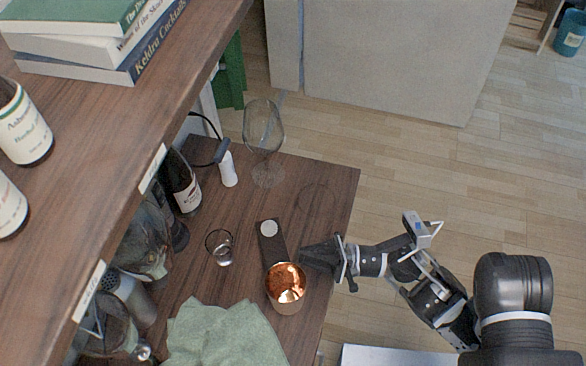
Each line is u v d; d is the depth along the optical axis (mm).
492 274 559
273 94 2432
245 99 2412
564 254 1867
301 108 2371
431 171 2134
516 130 2286
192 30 467
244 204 1010
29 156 348
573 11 2548
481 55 1890
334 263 721
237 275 913
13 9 389
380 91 2244
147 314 805
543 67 2585
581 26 2428
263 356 814
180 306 873
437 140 2244
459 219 1980
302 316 863
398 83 2166
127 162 366
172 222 886
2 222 303
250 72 2536
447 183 2093
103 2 386
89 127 389
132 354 746
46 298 296
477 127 2296
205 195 1025
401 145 2226
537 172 2128
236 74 2059
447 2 1730
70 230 329
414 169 2141
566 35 2539
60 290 300
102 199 345
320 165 1072
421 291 764
